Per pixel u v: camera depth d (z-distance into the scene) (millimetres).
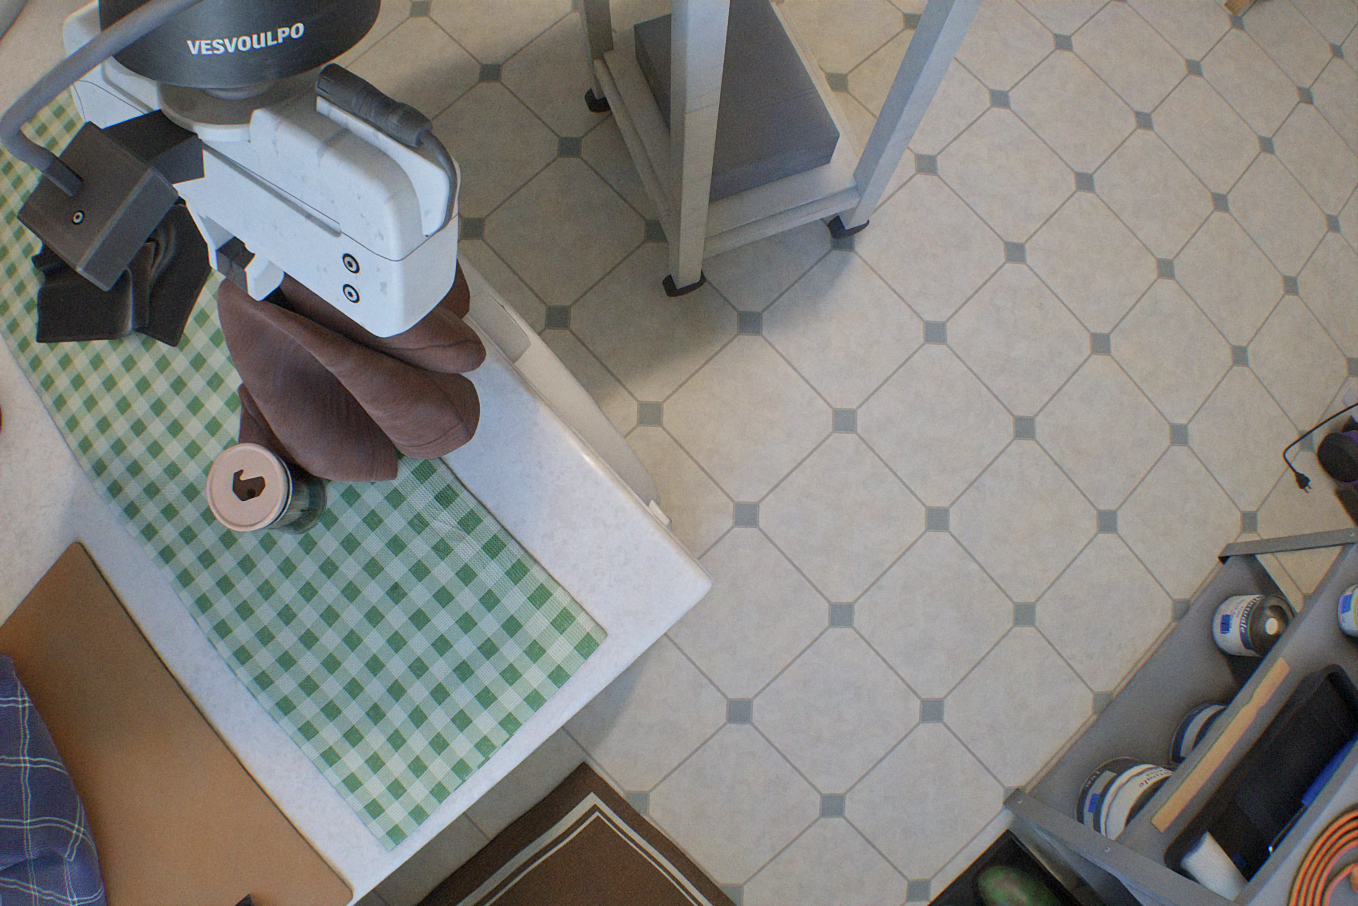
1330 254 1651
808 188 1433
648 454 1595
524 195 1665
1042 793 1436
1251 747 1103
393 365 499
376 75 1707
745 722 1529
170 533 595
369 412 510
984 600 1555
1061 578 1559
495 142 1681
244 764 575
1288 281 1641
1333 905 768
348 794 570
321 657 584
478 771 576
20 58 661
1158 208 1662
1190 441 1593
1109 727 1451
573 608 589
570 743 1525
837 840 1496
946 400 1606
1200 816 1073
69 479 605
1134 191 1667
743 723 1528
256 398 475
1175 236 1653
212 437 606
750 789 1511
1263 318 1629
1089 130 1686
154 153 275
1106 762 1438
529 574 593
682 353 1620
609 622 590
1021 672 1536
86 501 602
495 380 613
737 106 1347
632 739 1525
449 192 291
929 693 1533
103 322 618
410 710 579
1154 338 1622
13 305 621
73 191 263
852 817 1502
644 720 1530
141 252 603
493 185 1668
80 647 584
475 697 580
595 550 597
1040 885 1408
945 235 1651
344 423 553
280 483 517
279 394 475
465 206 1663
